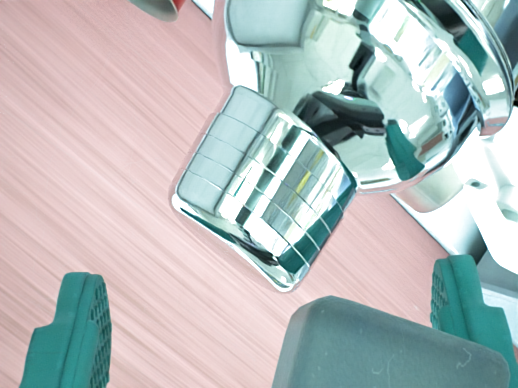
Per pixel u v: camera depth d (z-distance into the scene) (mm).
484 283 688
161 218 646
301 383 100
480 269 711
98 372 257
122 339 641
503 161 424
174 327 656
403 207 729
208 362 669
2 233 600
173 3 509
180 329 658
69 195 617
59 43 606
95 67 617
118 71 624
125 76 626
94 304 257
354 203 709
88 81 616
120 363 642
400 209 726
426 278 742
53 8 602
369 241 717
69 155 615
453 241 737
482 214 414
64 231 618
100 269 630
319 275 701
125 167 632
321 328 100
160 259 648
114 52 622
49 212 612
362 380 100
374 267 721
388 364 100
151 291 647
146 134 636
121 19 622
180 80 643
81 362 235
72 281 260
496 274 694
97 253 629
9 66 593
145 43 630
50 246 615
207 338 668
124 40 624
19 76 596
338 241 706
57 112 609
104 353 265
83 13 610
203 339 666
